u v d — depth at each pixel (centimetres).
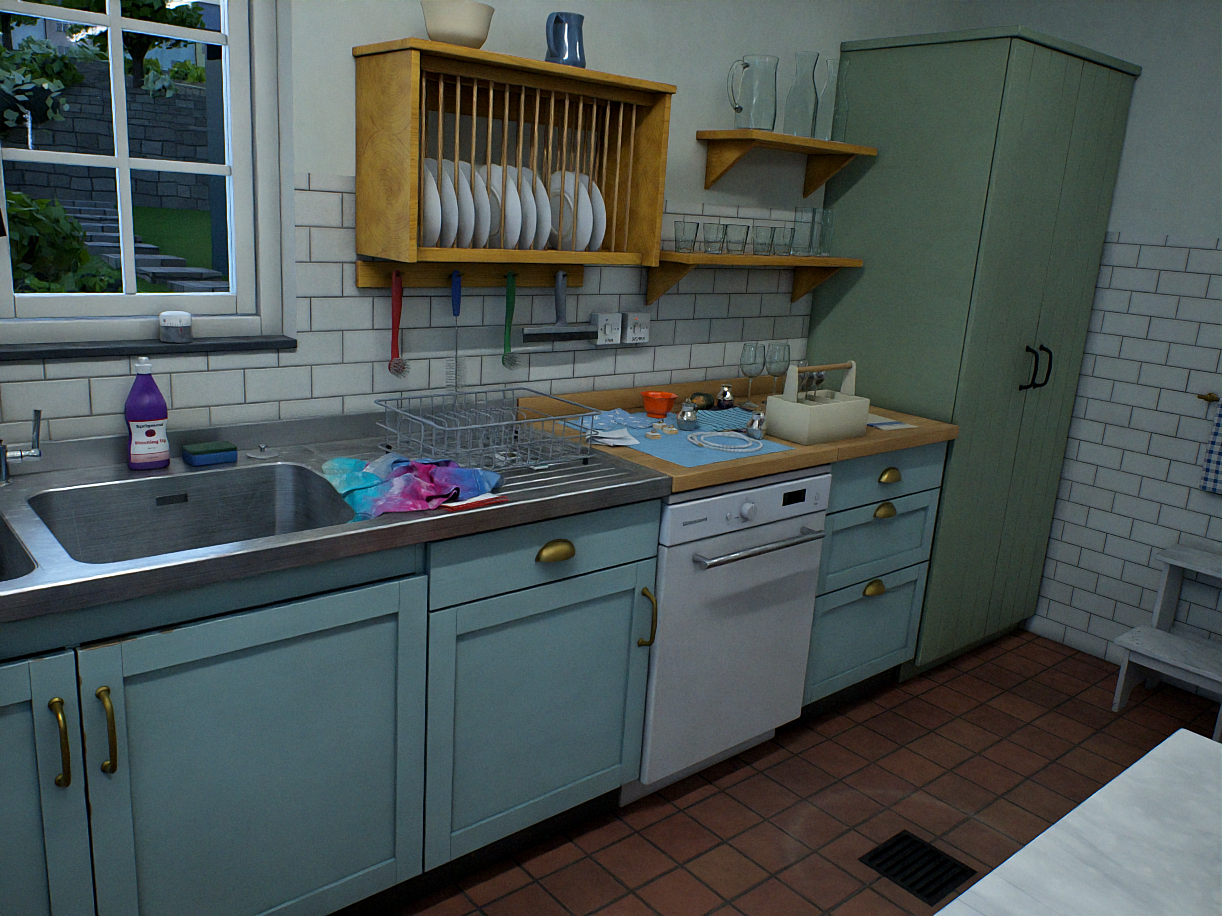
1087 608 354.8
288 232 214.6
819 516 259.0
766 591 251.4
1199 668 291.2
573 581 208.4
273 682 168.5
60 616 144.5
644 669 230.0
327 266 218.6
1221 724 290.5
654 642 229.3
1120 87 315.2
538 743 213.9
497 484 200.6
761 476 240.8
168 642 154.1
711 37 276.4
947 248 292.7
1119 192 330.3
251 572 157.7
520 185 223.3
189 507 196.6
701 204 288.9
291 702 171.7
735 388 314.8
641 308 283.0
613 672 224.4
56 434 190.7
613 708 227.3
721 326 306.7
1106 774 277.0
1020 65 273.9
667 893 216.8
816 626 273.5
